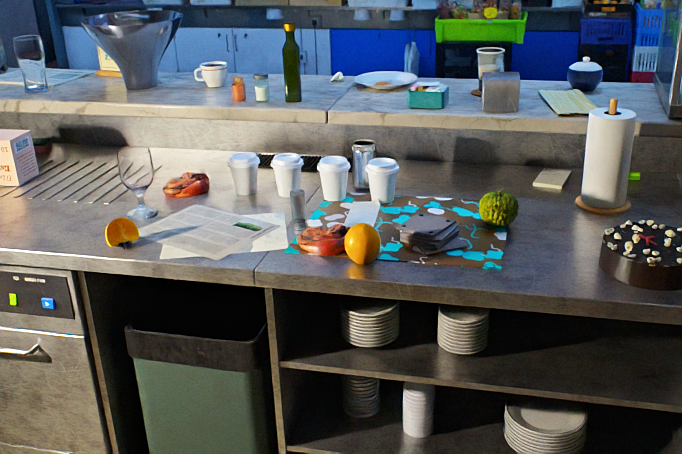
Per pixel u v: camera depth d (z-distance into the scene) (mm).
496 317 1922
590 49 5104
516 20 5084
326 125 2263
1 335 1915
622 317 1464
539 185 2011
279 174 1967
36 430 2024
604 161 1792
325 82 2375
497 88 1992
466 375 1699
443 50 5563
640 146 2074
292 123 2286
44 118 2483
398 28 5962
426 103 2057
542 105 2055
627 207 1845
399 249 1684
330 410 1992
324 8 5950
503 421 1930
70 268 1733
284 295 1774
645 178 2043
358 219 1841
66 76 2535
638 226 1632
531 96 2144
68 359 1895
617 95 2126
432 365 1739
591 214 1834
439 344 1784
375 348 1810
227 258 1674
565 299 1477
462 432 1896
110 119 2427
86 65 6727
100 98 2275
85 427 1976
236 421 1906
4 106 2311
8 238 1809
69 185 2123
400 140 2228
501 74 2024
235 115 2144
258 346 1824
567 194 1955
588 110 1957
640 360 1732
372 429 1917
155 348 1871
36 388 1961
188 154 2349
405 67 5878
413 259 1637
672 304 1436
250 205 1952
